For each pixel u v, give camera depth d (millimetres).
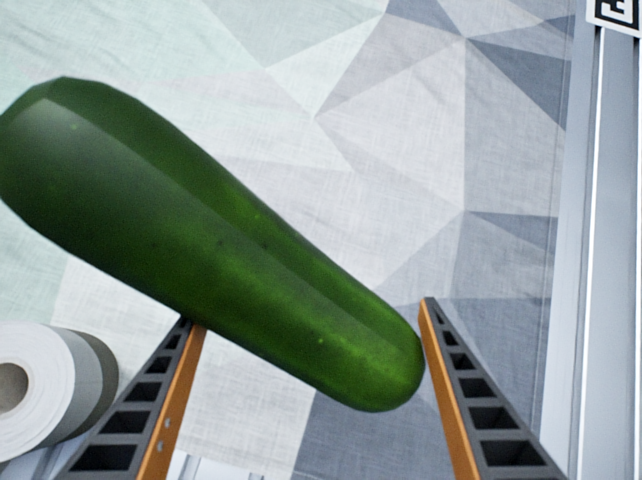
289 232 129
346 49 409
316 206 352
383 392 133
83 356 247
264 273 117
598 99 429
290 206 350
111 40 382
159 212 101
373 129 383
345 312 128
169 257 106
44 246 316
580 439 318
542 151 397
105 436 106
